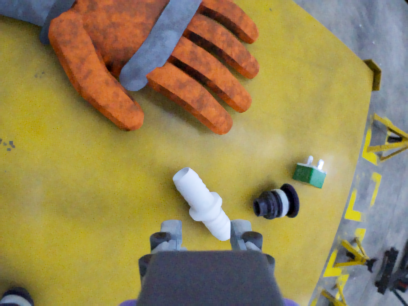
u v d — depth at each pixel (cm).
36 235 18.0
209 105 19.6
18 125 16.6
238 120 24.2
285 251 29.4
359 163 186.4
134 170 20.8
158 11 17.4
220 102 23.1
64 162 18.4
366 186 196.0
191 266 6.0
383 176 208.3
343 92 30.3
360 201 194.8
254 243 14.0
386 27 190.1
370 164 194.5
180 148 22.2
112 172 20.0
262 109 25.1
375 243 221.7
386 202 218.8
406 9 214.2
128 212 21.0
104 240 20.4
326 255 33.3
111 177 20.1
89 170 19.3
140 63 17.4
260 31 23.9
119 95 17.4
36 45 16.2
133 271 21.8
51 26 14.7
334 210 32.4
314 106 28.2
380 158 201.5
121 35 16.5
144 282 5.5
